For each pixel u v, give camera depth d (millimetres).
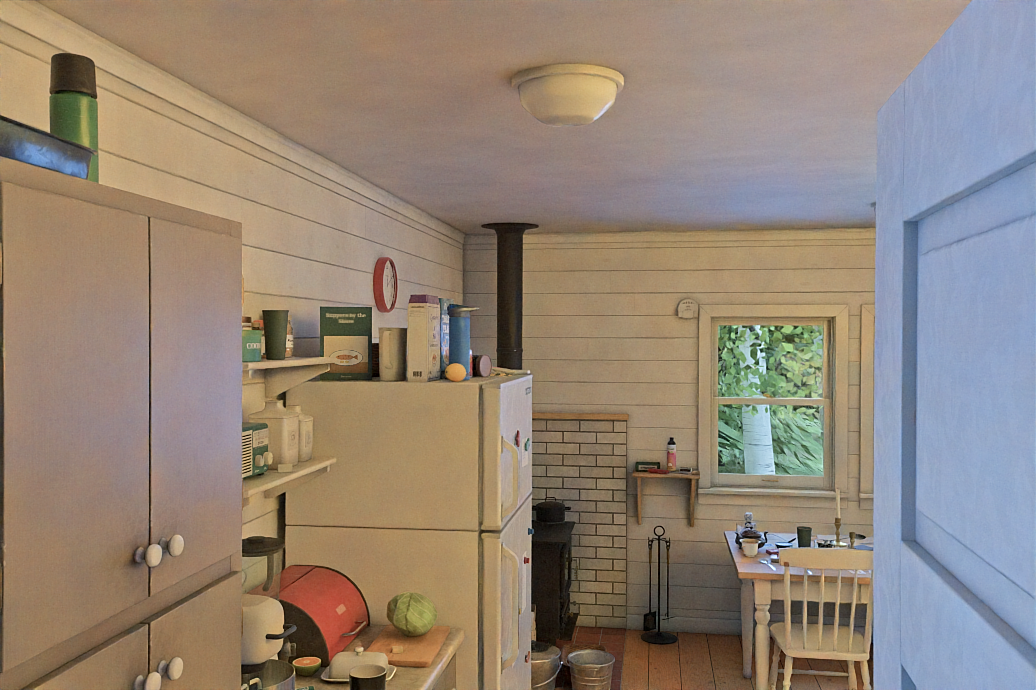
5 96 1804
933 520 686
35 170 1242
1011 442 521
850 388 5662
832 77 2369
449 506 2972
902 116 766
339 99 2593
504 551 2970
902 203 764
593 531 5876
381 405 3000
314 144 3203
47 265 1235
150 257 1483
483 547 2960
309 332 3355
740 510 5766
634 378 5850
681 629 5815
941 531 687
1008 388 526
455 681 2899
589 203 4592
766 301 5726
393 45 2111
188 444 1603
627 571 5873
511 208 4778
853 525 5670
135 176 2241
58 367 1258
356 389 3011
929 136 681
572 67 2247
